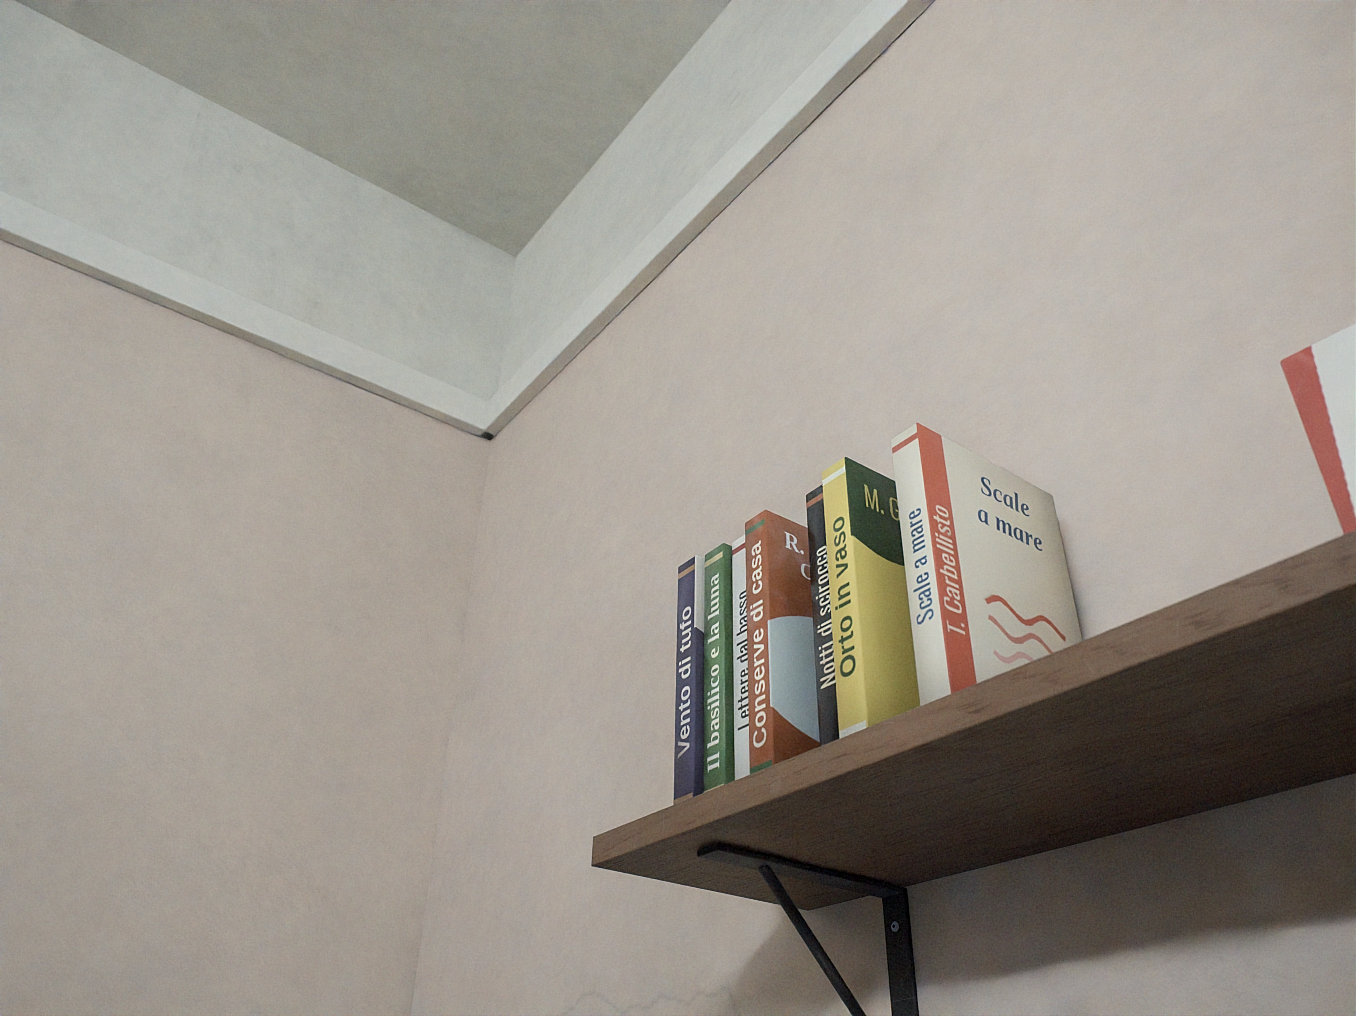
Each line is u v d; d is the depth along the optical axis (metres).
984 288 0.910
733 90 1.472
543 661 1.352
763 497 1.075
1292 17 0.744
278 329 1.606
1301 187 0.693
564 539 1.424
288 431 1.570
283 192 1.757
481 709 1.456
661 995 0.941
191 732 1.308
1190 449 0.694
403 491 1.645
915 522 0.647
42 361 1.396
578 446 1.490
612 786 1.121
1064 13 0.948
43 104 1.560
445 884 1.363
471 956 1.244
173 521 1.408
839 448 1.000
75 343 1.433
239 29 1.641
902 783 0.575
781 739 0.676
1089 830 0.638
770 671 0.697
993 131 0.973
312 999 1.260
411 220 1.903
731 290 1.279
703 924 0.927
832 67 1.210
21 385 1.366
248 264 1.654
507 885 1.232
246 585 1.430
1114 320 0.782
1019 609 0.654
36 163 1.513
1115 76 0.868
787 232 1.217
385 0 1.597
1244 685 0.461
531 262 1.939
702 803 0.653
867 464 0.958
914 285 0.991
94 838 1.198
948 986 0.705
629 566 1.253
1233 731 0.504
